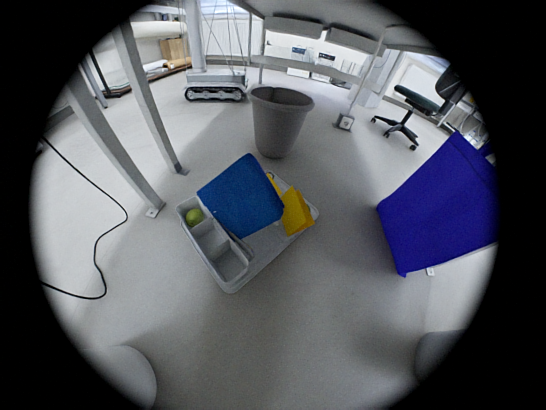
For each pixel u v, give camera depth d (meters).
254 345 0.324
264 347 0.323
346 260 0.480
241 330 0.342
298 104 0.635
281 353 0.317
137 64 0.283
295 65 1.049
